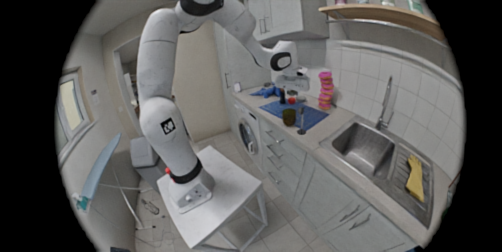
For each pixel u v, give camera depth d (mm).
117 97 970
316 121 693
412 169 233
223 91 1864
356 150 695
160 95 258
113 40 530
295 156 671
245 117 1258
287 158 761
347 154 727
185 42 1295
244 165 1579
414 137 333
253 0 774
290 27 627
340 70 738
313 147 512
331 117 725
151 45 158
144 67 170
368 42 450
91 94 417
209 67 1668
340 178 387
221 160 561
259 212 1016
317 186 571
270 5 660
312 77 1005
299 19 538
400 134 436
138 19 658
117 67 818
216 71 1754
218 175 483
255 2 769
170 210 316
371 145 580
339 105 858
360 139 653
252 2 800
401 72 333
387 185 255
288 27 640
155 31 149
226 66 1328
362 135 634
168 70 221
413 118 329
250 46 468
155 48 168
